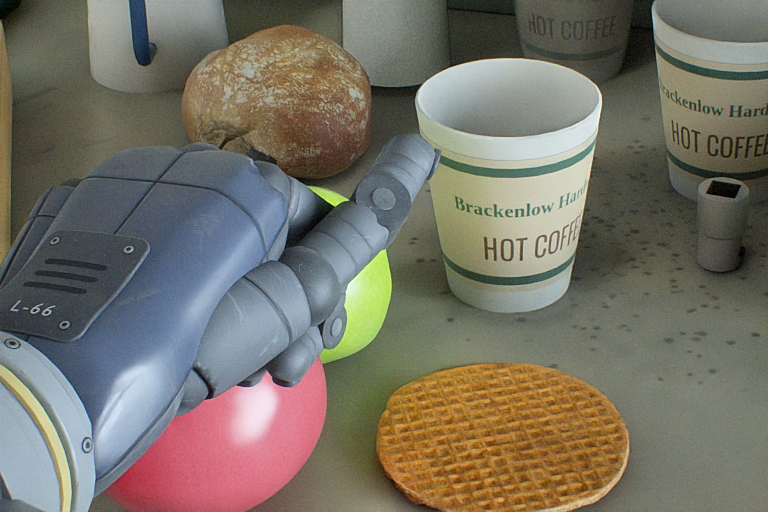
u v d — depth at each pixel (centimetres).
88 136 90.8
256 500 59.8
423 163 48.6
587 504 63.0
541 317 74.0
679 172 82.2
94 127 91.7
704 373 69.9
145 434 41.5
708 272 76.7
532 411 67.0
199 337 42.9
